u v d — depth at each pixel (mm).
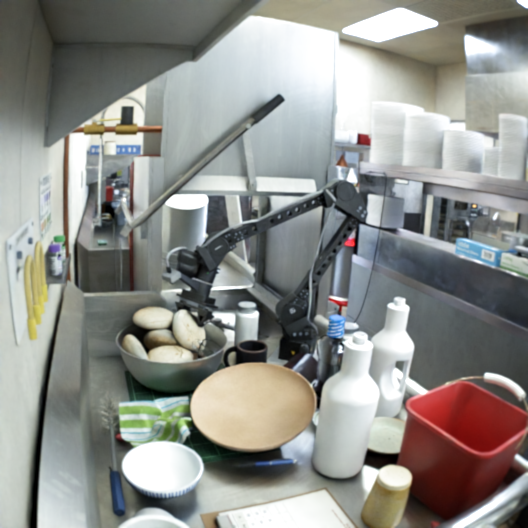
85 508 440
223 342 1179
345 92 5208
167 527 511
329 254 1280
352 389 752
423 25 3932
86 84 811
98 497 686
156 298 1299
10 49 396
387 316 994
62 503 408
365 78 5254
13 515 320
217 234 1155
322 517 679
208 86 1229
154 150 1803
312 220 1620
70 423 589
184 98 1215
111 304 1254
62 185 1268
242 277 2279
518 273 1523
